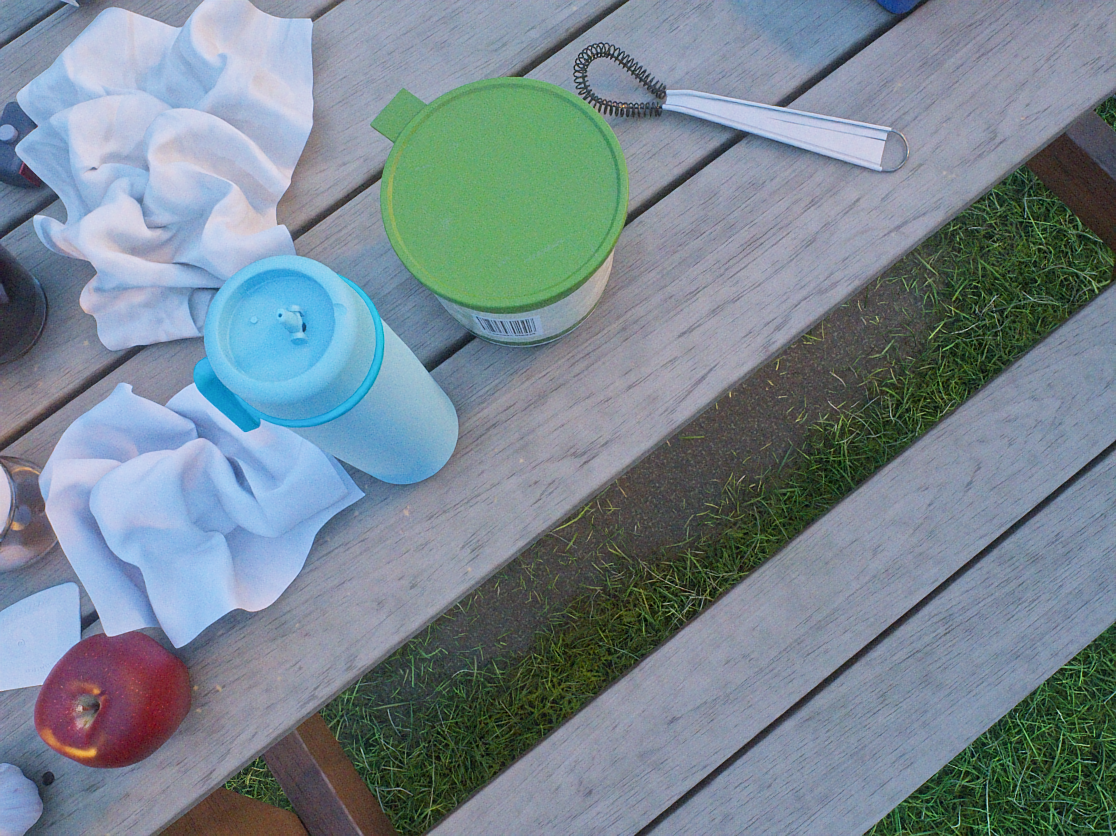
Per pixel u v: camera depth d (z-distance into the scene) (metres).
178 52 0.622
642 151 0.628
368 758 1.237
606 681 1.255
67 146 0.603
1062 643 0.817
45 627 0.574
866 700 0.817
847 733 0.811
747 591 0.845
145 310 0.609
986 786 1.193
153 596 0.527
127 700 0.482
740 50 0.640
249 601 0.554
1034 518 0.845
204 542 0.548
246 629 0.571
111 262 0.553
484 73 0.650
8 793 0.525
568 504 0.576
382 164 0.640
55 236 0.562
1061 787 1.187
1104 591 0.824
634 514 1.304
